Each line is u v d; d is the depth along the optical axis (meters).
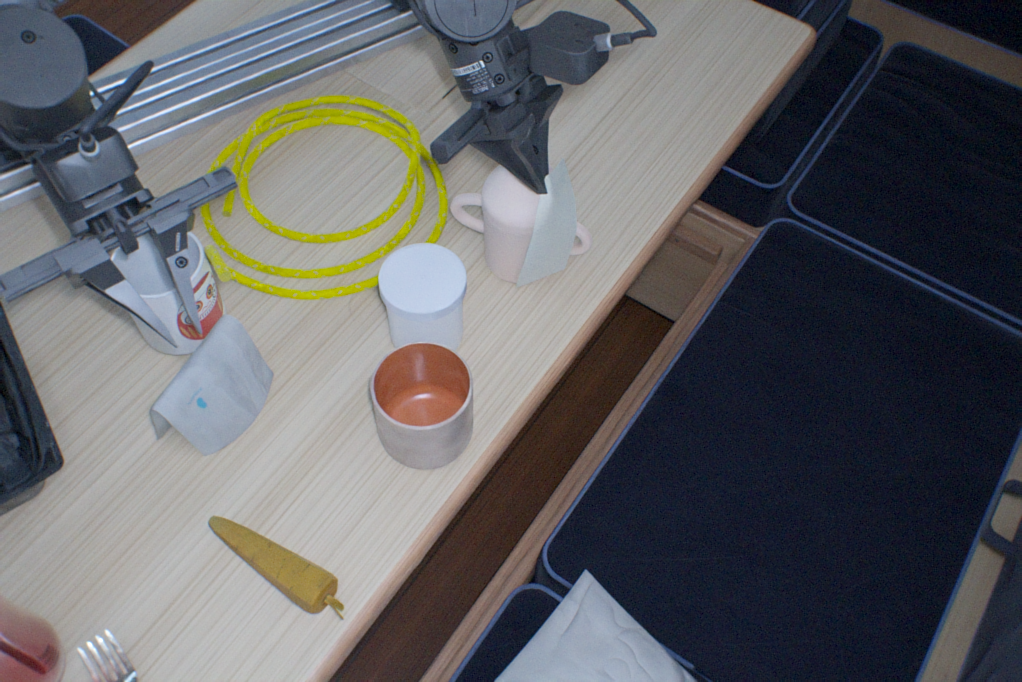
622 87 1.040
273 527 0.748
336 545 0.742
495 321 0.863
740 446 1.131
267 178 0.951
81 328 0.846
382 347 0.844
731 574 1.044
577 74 0.644
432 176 0.959
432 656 1.419
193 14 1.085
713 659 0.998
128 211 0.639
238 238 0.907
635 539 1.065
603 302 0.879
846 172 1.390
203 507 0.756
